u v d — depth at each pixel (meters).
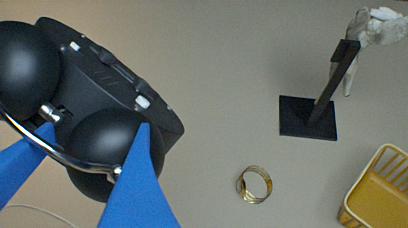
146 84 0.259
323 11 0.886
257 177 0.678
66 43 0.233
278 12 0.877
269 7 0.883
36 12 0.836
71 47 0.234
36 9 0.840
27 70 0.184
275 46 0.827
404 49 0.843
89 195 0.196
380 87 0.789
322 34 0.851
